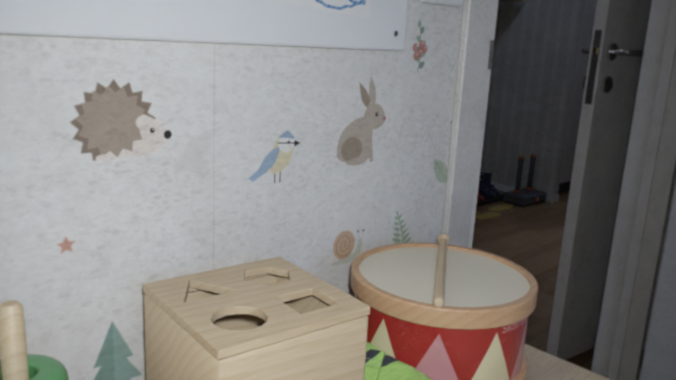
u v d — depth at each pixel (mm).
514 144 4410
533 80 4242
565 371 691
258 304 500
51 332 515
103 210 525
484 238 3371
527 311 609
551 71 4141
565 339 2025
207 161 588
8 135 461
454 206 879
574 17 3983
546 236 3469
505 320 587
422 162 825
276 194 657
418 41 768
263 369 452
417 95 789
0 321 386
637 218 1637
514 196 4111
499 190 4538
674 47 1520
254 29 580
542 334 2260
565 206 4174
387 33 709
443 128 842
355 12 666
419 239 856
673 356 1573
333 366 497
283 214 670
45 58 468
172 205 571
